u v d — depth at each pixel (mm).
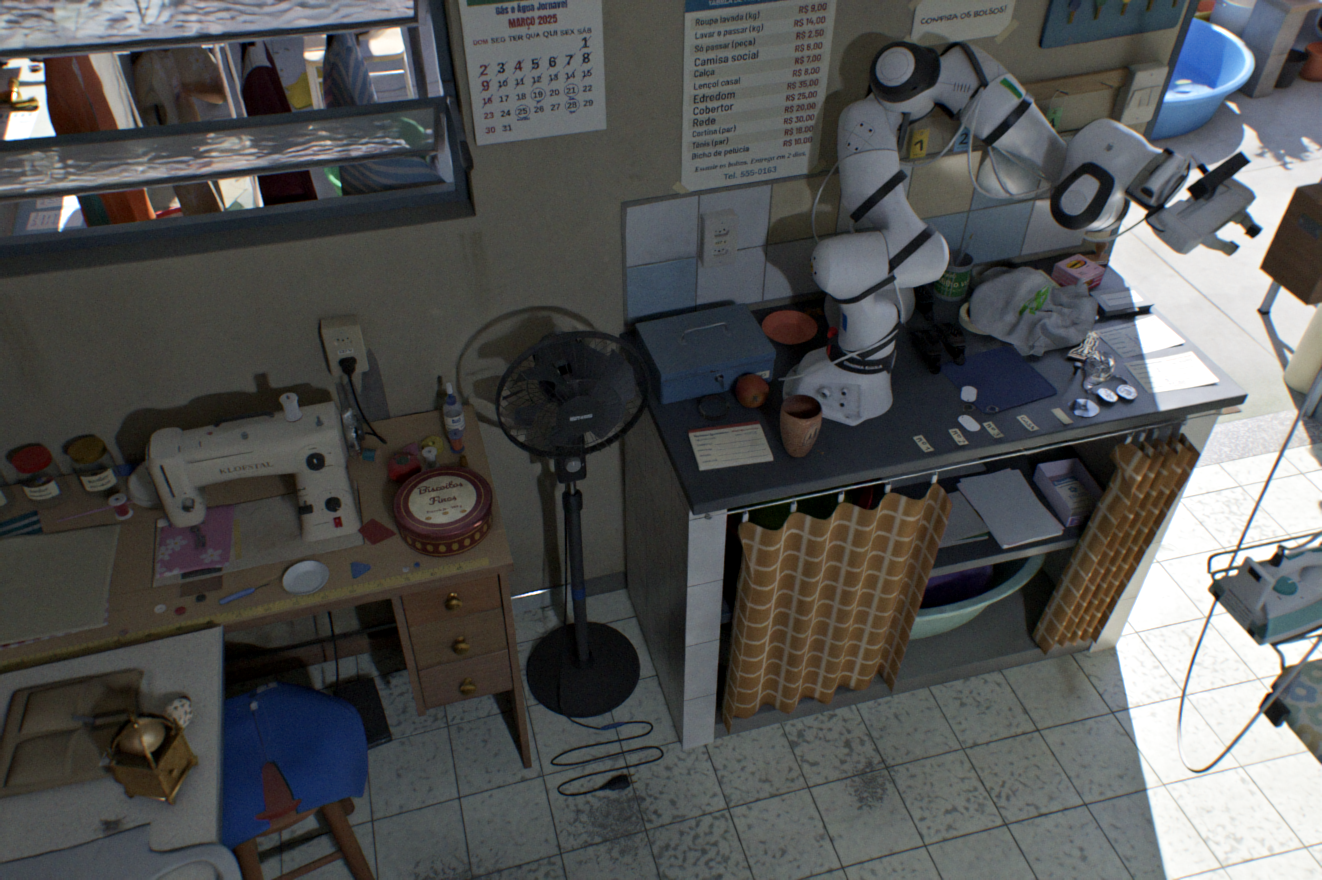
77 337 2193
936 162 2468
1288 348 3903
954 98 2069
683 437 2275
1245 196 1925
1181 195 4633
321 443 2097
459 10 1985
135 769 1727
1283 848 2593
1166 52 2459
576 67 2094
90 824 1760
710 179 2339
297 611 2110
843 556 2368
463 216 2246
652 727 2791
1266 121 5068
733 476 2192
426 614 2263
